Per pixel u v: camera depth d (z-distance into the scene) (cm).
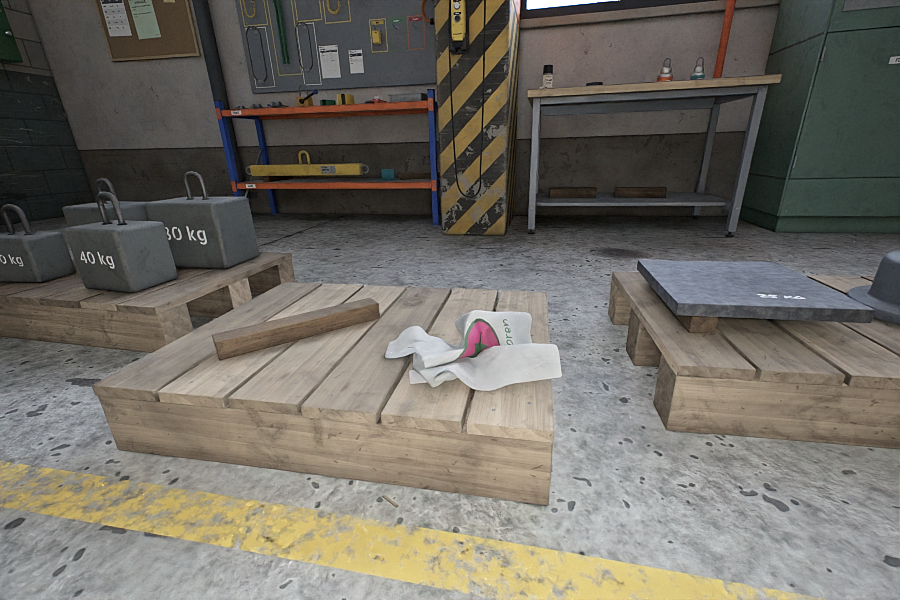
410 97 270.7
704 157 273.5
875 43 201.8
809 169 224.2
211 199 143.4
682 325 90.2
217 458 74.0
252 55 320.6
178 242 141.1
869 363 73.5
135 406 73.3
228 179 363.4
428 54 294.7
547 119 294.7
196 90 341.5
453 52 222.3
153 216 139.2
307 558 56.6
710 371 73.7
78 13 340.0
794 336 84.5
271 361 80.8
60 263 136.2
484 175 241.6
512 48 234.7
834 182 224.0
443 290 116.1
